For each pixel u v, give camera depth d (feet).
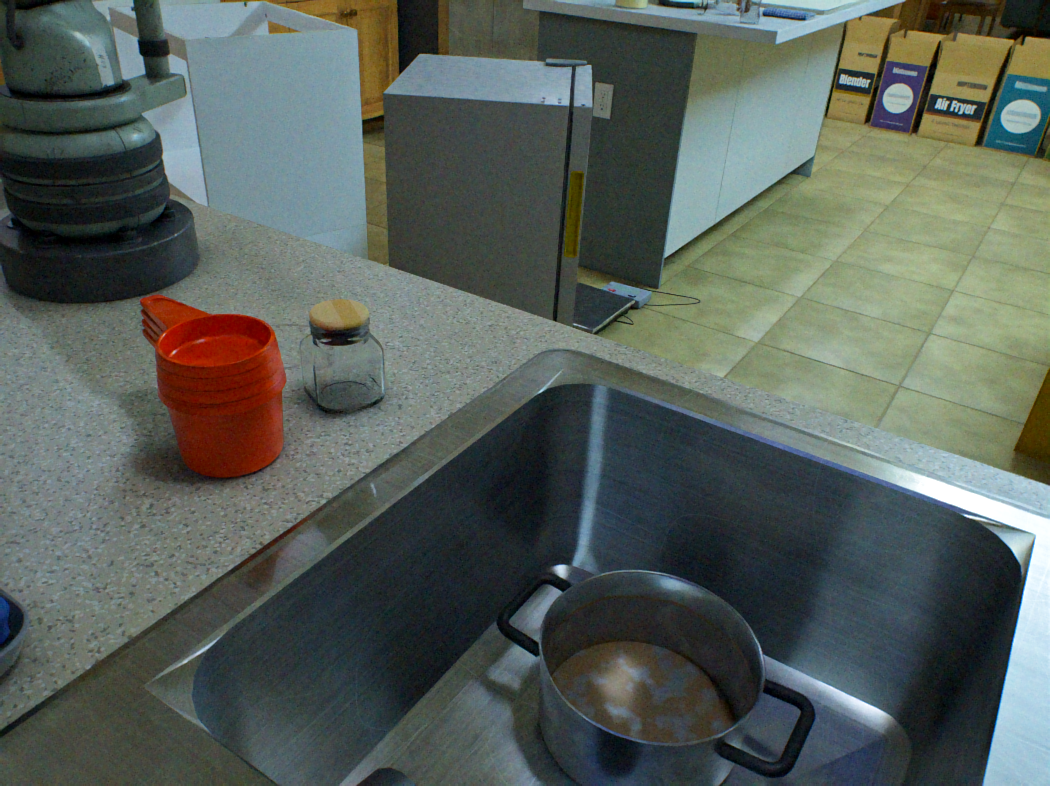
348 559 1.752
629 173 9.848
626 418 2.309
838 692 2.242
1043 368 9.040
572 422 2.366
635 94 9.406
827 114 18.445
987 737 1.397
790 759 1.831
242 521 1.762
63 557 1.647
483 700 2.186
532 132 6.080
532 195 6.321
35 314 2.491
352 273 2.856
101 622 1.513
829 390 8.408
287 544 1.691
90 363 2.271
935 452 2.114
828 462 2.037
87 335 2.400
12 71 2.361
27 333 2.392
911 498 1.954
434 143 6.164
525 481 2.345
